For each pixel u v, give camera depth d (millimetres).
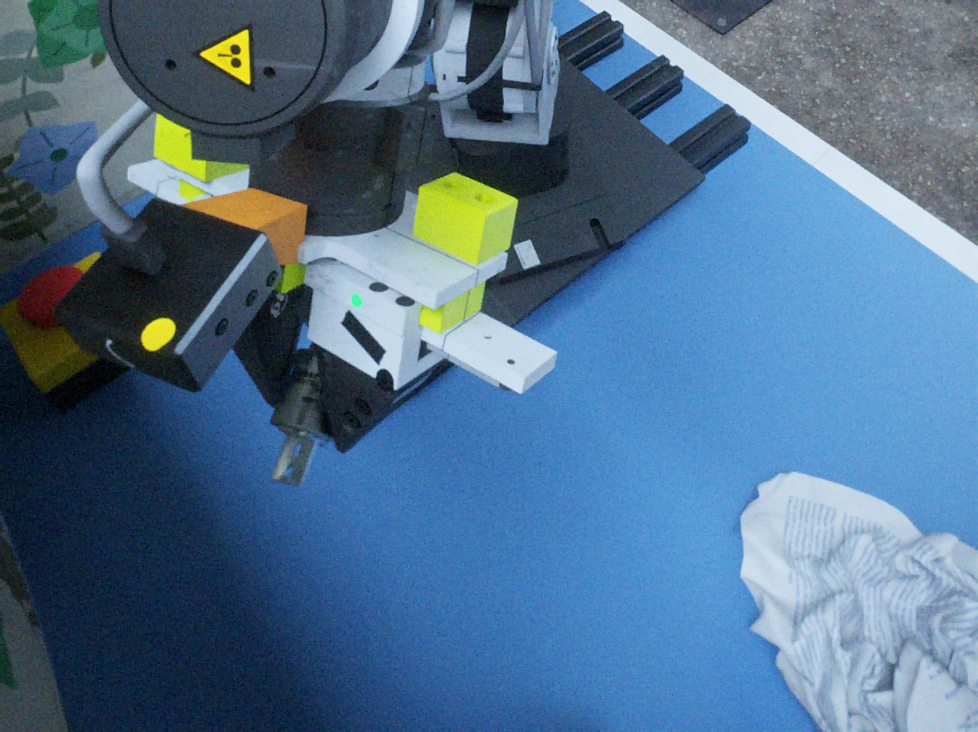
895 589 557
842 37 1949
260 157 231
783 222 749
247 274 266
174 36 224
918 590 559
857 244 735
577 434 627
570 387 650
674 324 684
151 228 273
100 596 565
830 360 665
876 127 1770
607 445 621
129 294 256
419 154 322
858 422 633
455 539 580
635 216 710
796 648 516
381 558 573
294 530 585
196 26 223
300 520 589
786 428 630
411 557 573
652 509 593
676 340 675
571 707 522
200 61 225
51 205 715
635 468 611
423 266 310
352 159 313
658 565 570
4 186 679
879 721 514
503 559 572
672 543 579
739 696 526
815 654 522
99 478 610
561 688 527
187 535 584
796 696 497
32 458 620
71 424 635
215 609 557
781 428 630
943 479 607
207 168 341
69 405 638
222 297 257
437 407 640
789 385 651
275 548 578
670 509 593
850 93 1833
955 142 1743
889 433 628
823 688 516
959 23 1980
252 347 364
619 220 695
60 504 600
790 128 825
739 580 564
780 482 600
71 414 640
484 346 306
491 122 666
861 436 626
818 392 648
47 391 617
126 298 256
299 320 379
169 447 622
